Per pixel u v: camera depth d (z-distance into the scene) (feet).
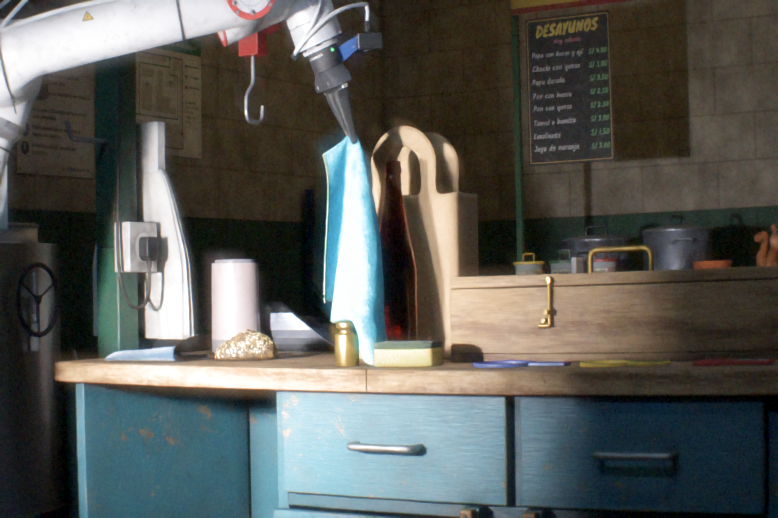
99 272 8.938
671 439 6.054
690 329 6.633
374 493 6.861
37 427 10.768
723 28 21.882
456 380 6.584
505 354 7.162
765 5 21.508
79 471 7.999
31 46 6.737
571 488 6.302
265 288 21.900
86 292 18.391
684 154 22.178
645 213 22.506
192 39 20.580
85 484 7.972
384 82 25.244
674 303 6.683
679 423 6.038
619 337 6.831
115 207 8.882
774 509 5.842
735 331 6.510
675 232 17.421
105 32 6.806
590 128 17.348
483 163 24.126
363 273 7.246
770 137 21.406
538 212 23.537
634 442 6.148
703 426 5.977
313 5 7.329
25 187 17.495
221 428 9.105
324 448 7.026
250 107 21.764
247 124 21.678
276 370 7.136
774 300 6.411
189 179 20.389
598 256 18.007
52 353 11.058
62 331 17.957
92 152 18.588
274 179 22.238
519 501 6.507
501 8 24.039
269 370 7.159
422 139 7.752
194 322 9.040
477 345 7.250
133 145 9.031
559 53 17.608
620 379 6.143
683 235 17.400
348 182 7.525
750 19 21.639
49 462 10.904
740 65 21.710
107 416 8.164
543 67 17.722
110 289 8.882
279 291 22.222
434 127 24.665
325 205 23.475
